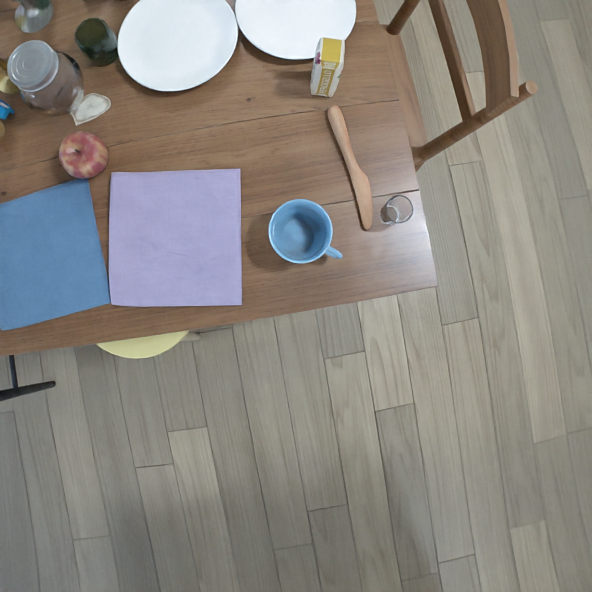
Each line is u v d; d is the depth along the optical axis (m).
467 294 1.342
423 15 1.446
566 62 1.446
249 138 0.614
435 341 1.324
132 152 0.608
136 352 0.859
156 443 1.265
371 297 0.595
